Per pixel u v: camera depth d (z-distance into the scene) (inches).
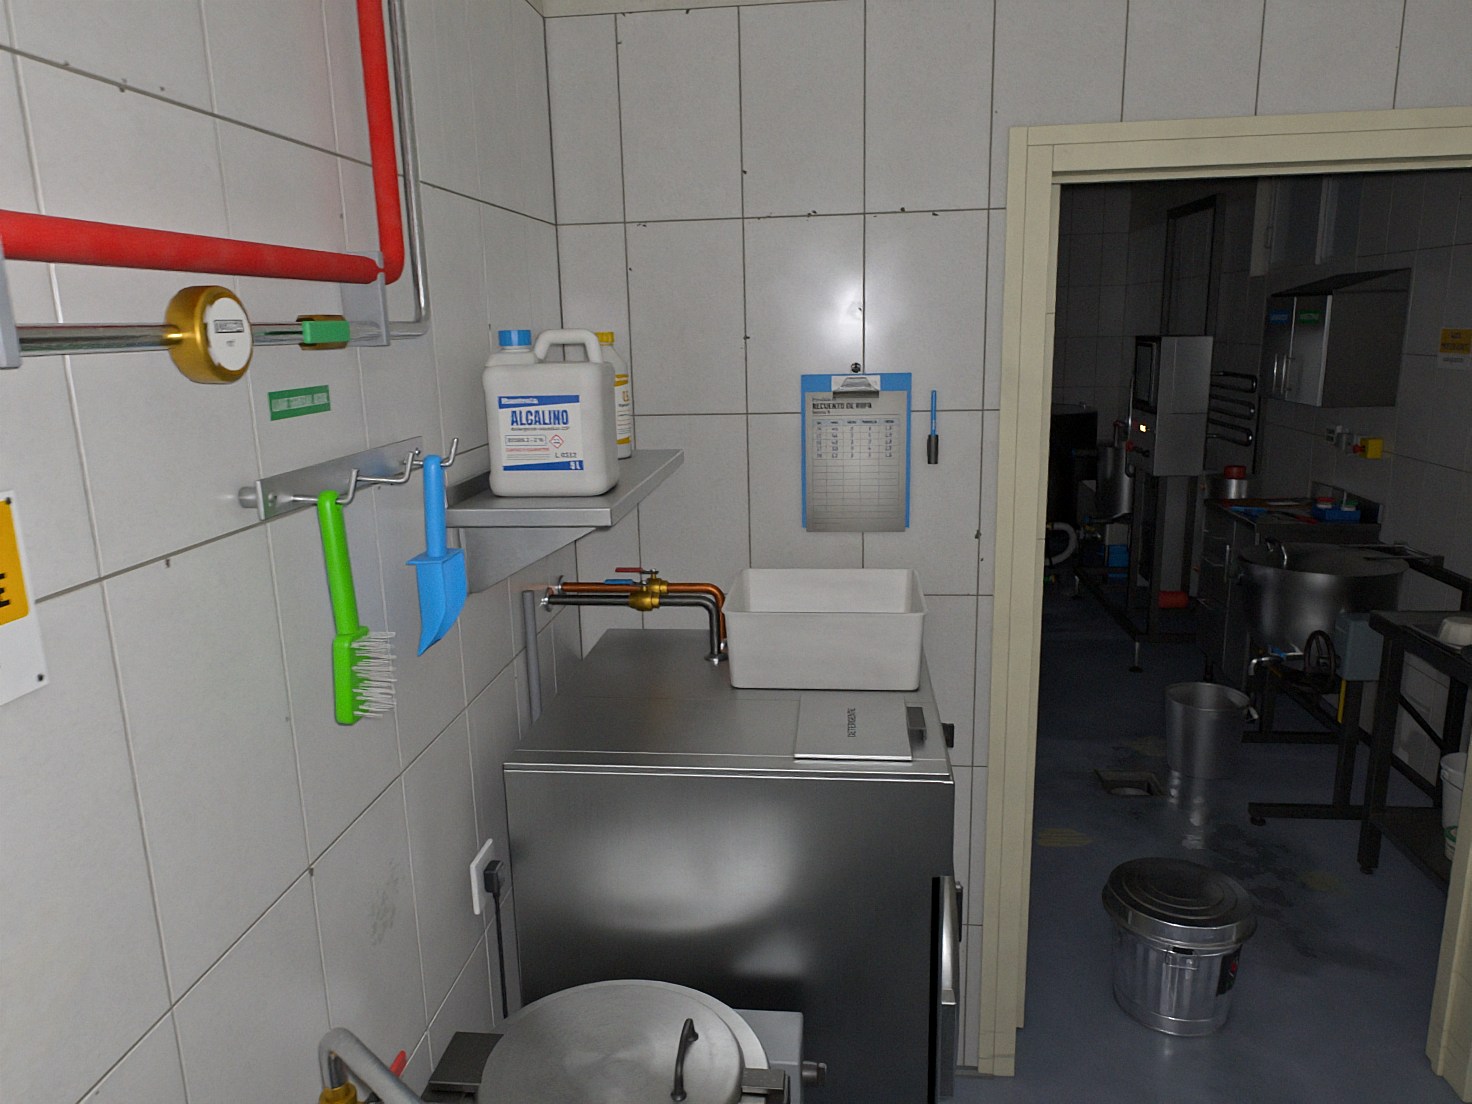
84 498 32.23
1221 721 154.42
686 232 83.43
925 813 60.75
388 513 53.62
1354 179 186.07
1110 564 278.80
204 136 38.23
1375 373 162.76
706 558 89.36
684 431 87.09
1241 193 227.47
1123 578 277.43
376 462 49.52
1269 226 218.15
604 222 84.02
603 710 71.19
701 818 62.44
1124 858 135.37
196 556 37.79
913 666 72.74
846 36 78.86
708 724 68.23
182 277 36.98
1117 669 206.97
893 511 86.10
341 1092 40.25
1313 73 75.93
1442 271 150.71
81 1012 32.13
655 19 80.11
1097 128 78.13
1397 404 163.01
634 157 82.59
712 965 64.62
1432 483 153.25
